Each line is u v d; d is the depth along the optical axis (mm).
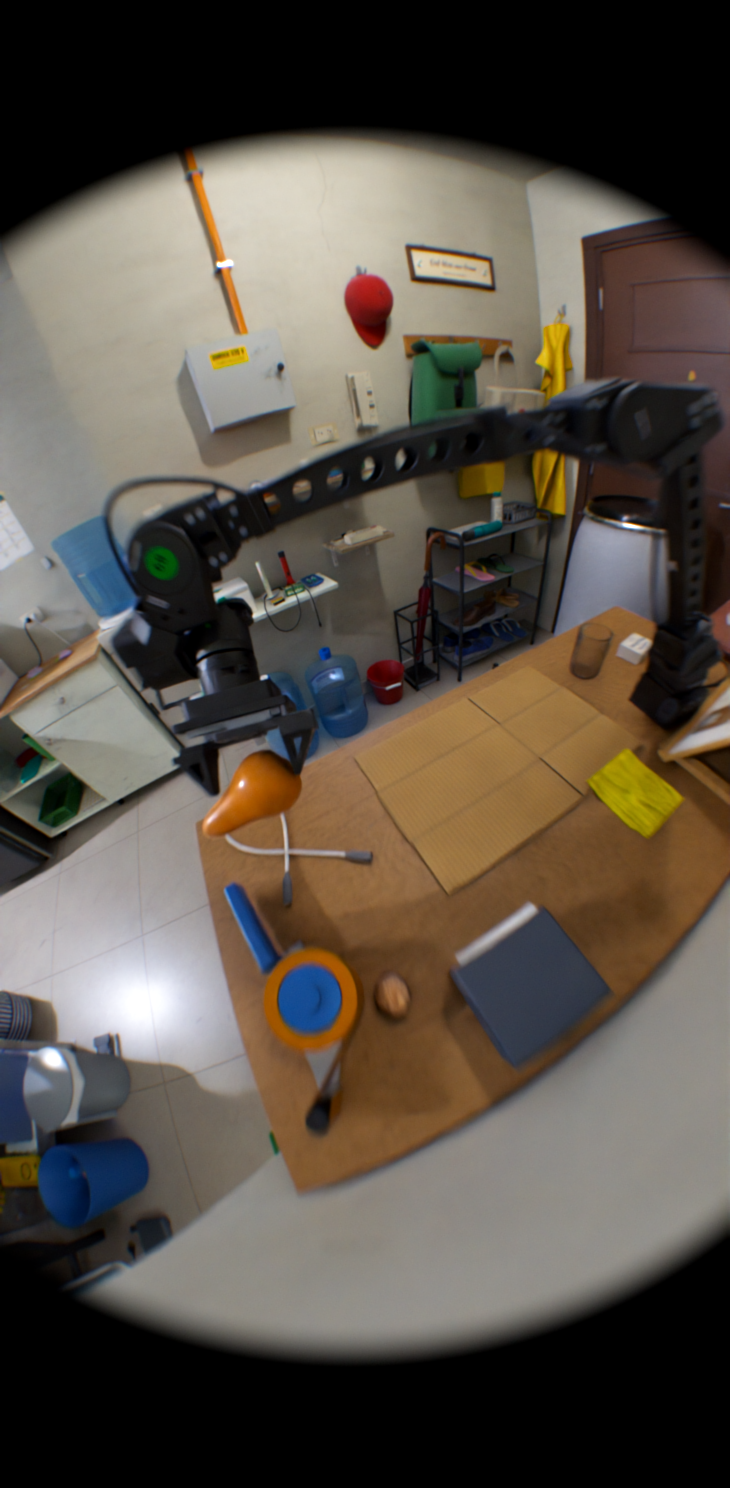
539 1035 223
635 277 456
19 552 1064
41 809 1599
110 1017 978
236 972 379
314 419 951
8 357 566
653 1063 148
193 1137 684
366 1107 256
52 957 1174
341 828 495
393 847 457
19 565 1096
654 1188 59
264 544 1189
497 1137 185
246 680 275
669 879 328
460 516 1457
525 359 995
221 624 268
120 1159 553
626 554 895
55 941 1230
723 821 346
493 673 657
